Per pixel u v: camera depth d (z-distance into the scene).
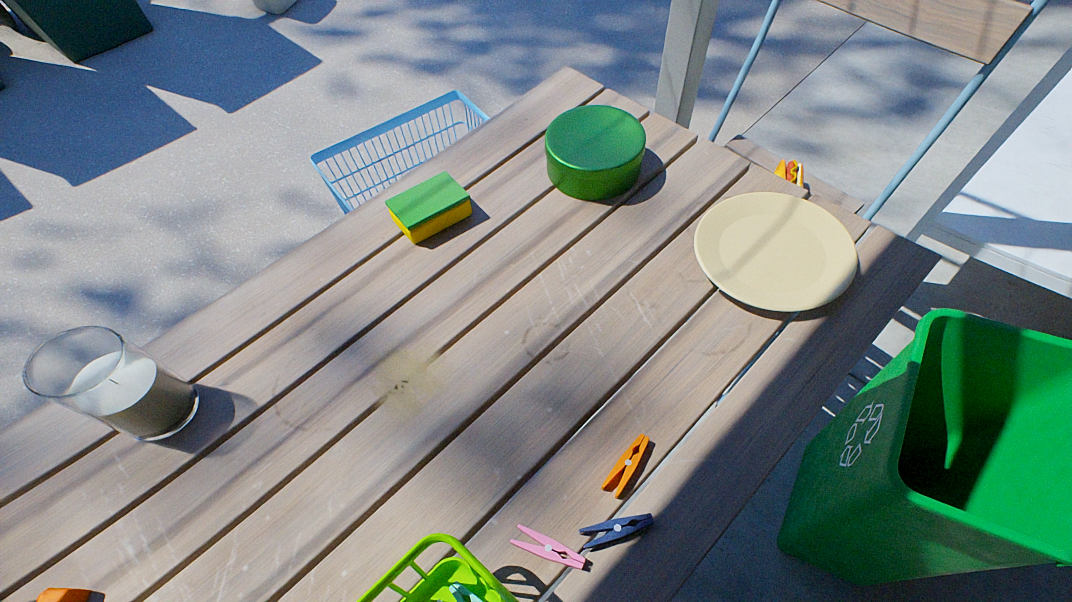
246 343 0.544
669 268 0.570
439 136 1.839
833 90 1.878
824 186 1.001
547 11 2.176
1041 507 0.766
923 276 0.554
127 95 1.960
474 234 0.602
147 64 2.043
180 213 1.689
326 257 0.592
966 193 1.306
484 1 2.220
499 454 0.475
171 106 1.933
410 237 0.586
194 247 1.621
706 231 0.575
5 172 1.773
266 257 1.596
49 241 1.636
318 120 1.893
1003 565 0.747
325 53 2.076
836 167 1.702
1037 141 1.373
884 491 0.732
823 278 0.545
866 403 0.935
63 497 0.468
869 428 0.865
